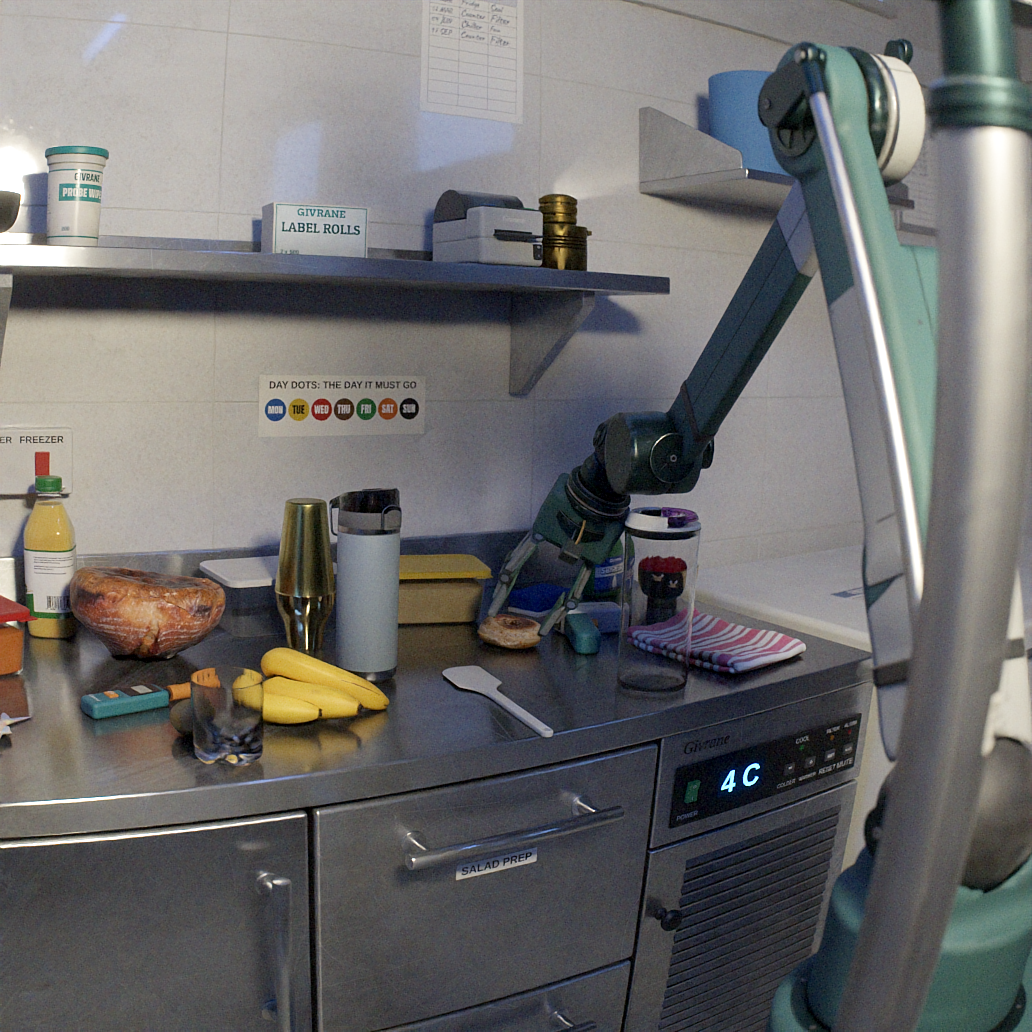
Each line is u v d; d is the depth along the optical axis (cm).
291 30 177.5
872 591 76.4
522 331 195.9
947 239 48.1
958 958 60.4
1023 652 68.8
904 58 89.8
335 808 110.8
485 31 194.2
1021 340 46.2
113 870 99.4
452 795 117.1
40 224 160.7
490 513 199.7
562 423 205.9
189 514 174.1
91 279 164.9
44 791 98.1
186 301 172.2
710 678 142.2
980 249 46.4
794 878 146.0
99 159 147.4
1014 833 62.2
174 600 136.4
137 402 169.5
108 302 166.4
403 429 190.6
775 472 232.9
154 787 102.1
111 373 167.2
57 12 159.3
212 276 159.1
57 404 163.4
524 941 123.2
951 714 47.2
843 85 83.1
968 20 46.4
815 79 78.2
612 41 207.5
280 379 179.9
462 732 122.5
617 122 208.7
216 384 175.2
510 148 197.9
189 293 172.3
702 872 136.2
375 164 185.9
